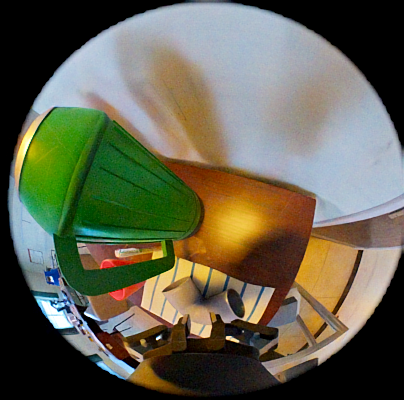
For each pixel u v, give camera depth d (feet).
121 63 0.183
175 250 0.882
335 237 1.807
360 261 1.524
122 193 0.256
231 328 0.261
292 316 1.660
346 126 0.184
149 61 0.210
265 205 0.802
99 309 1.585
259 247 0.745
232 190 0.888
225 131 0.562
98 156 0.177
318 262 2.485
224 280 0.739
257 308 0.616
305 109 0.254
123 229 0.300
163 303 0.782
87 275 0.164
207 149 0.794
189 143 0.785
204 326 0.652
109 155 0.205
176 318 0.718
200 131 0.624
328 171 0.456
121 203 0.259
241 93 0.317
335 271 2.127
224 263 0.775
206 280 0.768
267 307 0.600
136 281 0.310
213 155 0.848
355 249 1.971
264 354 1.584
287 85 0.209
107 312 1.743
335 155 0.338
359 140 0.173
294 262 0.648
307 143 0.392
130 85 0.329
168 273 0.845
